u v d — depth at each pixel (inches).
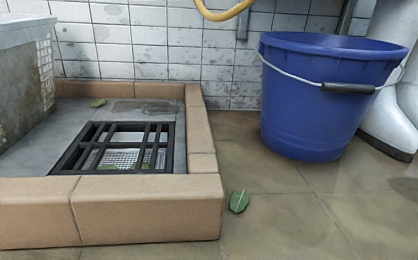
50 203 11.72
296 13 26.82
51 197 11.75
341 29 27.29
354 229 15.66
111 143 19.62
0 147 17.18
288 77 18.92
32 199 11.62
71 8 24.60
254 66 29.30
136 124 22.99
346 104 18.33
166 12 25.57
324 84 16.66
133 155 21.15
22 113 19.26
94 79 28.28
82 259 12.91
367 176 20.76
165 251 13.58
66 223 12.45
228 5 25.80
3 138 19.12
